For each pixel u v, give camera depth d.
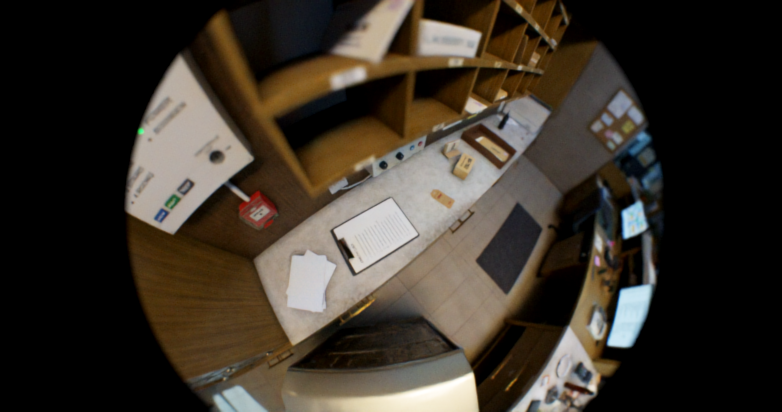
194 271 0.240
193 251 0.267
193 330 0.147
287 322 0.480
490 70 0.356
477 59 0.226
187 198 0.185
